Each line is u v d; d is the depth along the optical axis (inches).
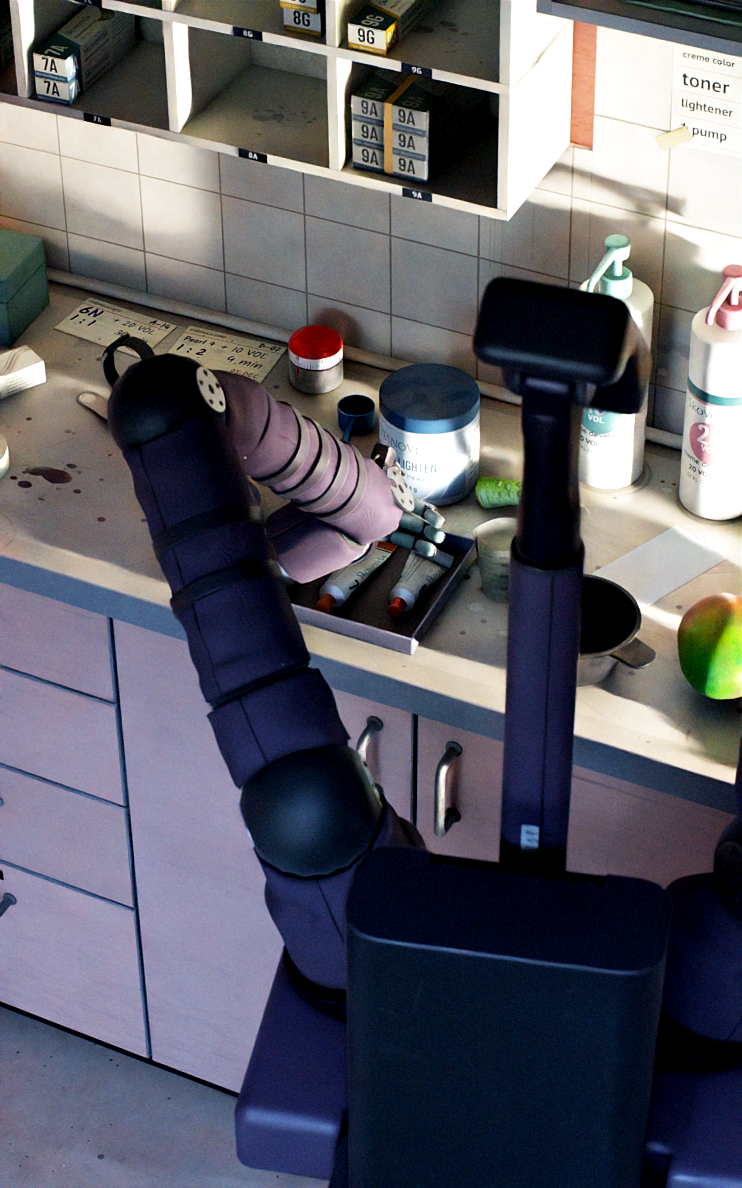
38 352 127.17
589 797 108.05
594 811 108.38
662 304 115.53
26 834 127.70
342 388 123.83
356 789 86.29
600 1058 76.44
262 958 124.54
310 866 86.71
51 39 116.62
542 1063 77.15
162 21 119.79
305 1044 88.89
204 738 117.35
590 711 106.43
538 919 75.68
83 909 129.03
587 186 113.85
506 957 74.71
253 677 86.68
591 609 109.29
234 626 87.14
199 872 123.02
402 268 121.34
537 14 105.46
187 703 116.53
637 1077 77.06
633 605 107.42
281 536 102.40
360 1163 82.29
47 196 129.19
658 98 109.54
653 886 76.41
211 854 121.83
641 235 113.96
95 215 128.42
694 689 105.61
